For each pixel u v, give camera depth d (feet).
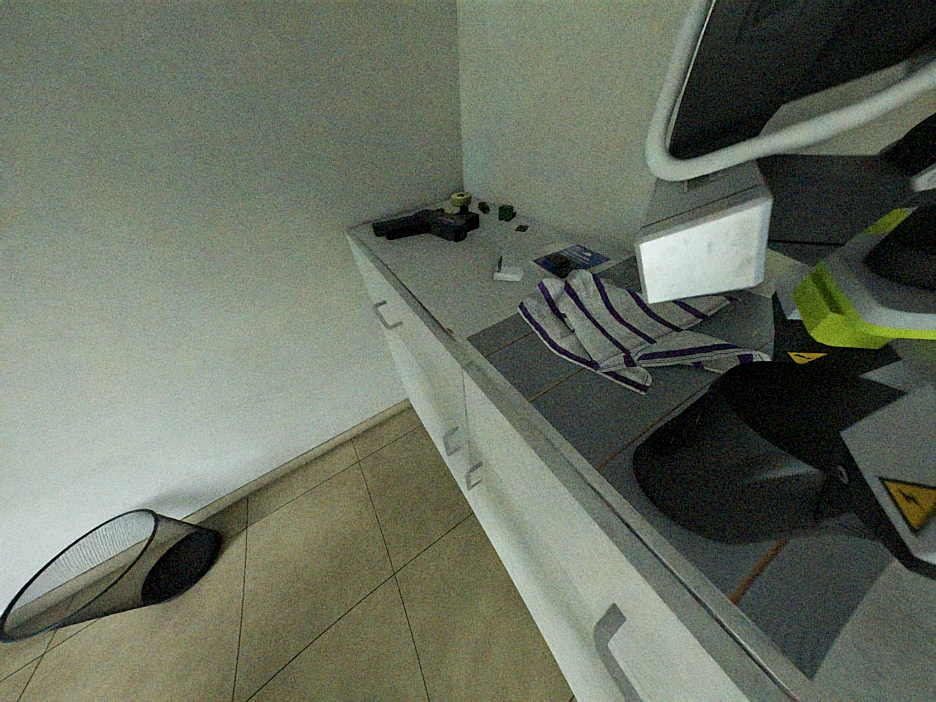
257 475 3.549
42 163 1.504
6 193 1.519
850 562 0.585
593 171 1.516
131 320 1.976
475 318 1.237
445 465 3.660
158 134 1.578
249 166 1.792
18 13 1.325
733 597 0.550
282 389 2.935
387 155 2.135
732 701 0.527
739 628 0.532
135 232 1.739
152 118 1.545
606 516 0.656
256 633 2.748
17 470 2.258
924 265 0.280
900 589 0.571
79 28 1.374
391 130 2.057
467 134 2.268
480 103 2.015
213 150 1.687
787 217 0.284
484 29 1.769
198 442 2.815
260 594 2.934
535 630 2.547
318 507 3.445
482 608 2.666
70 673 2.823
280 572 3.034
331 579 2.937
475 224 1.937
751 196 0.225
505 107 1.842
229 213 1.873
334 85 1.779
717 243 0.240
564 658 1.889
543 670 2.403
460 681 2.402
